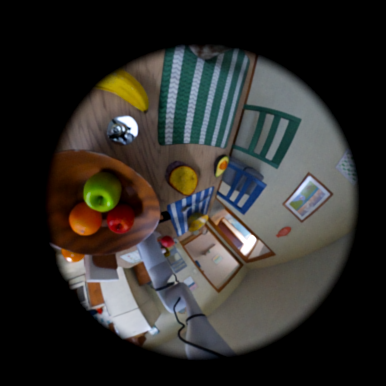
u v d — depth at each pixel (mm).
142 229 208
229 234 4643
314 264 426
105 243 135
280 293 565
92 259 112
